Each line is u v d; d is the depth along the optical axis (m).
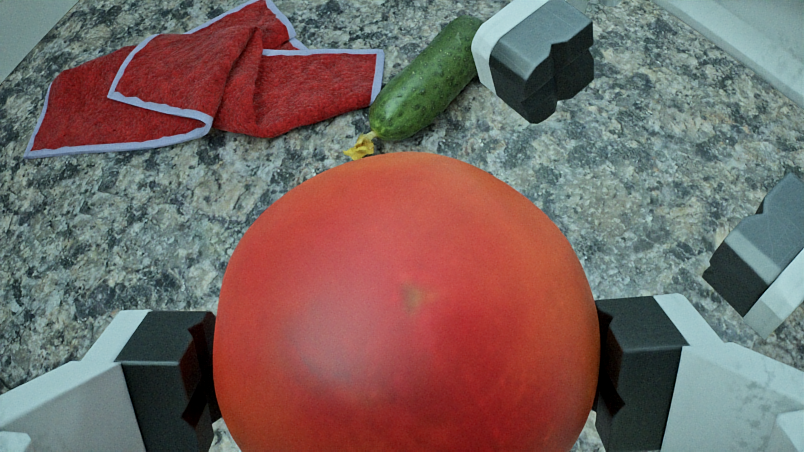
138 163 0.513
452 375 0.065
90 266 0.461
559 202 0.456
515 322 0.068
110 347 0.080
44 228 0.486
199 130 0.504
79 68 0.551
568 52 0.107
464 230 0.072
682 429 0.078
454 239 0.071
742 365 0.070
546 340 0.070
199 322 0.087
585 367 0.075
